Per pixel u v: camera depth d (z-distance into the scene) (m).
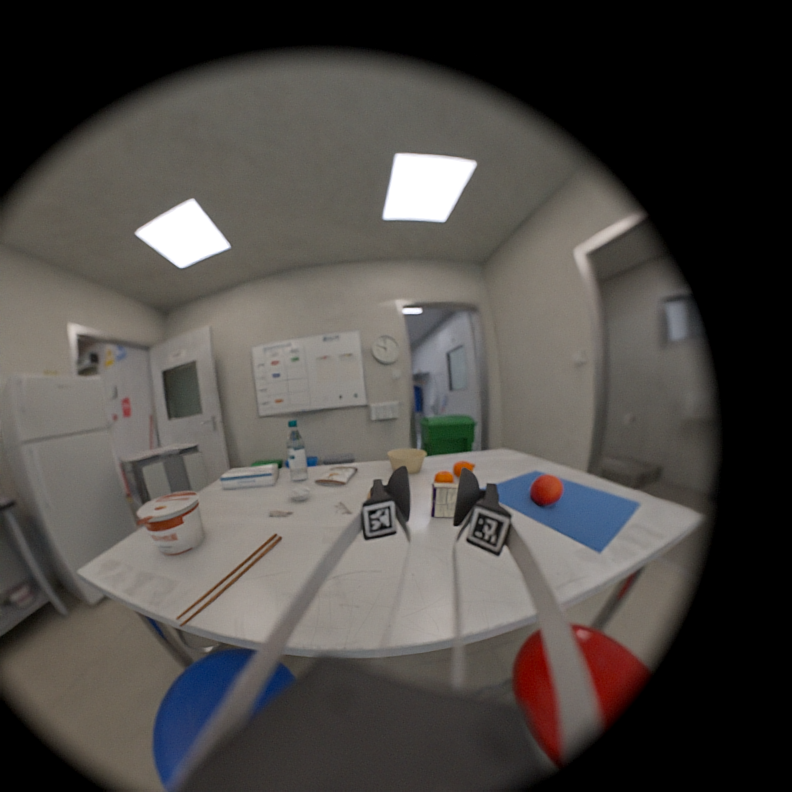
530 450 1.495
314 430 2.194
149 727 0.259
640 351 0.835
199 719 0.180
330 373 2.039
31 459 0.519
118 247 0.870
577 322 0.768
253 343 2.068
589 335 0.708
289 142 0.506
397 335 1.888
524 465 0.547
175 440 2.069
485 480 0.506
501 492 0.417
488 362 1.797
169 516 0.309
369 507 0.105
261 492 0.655
